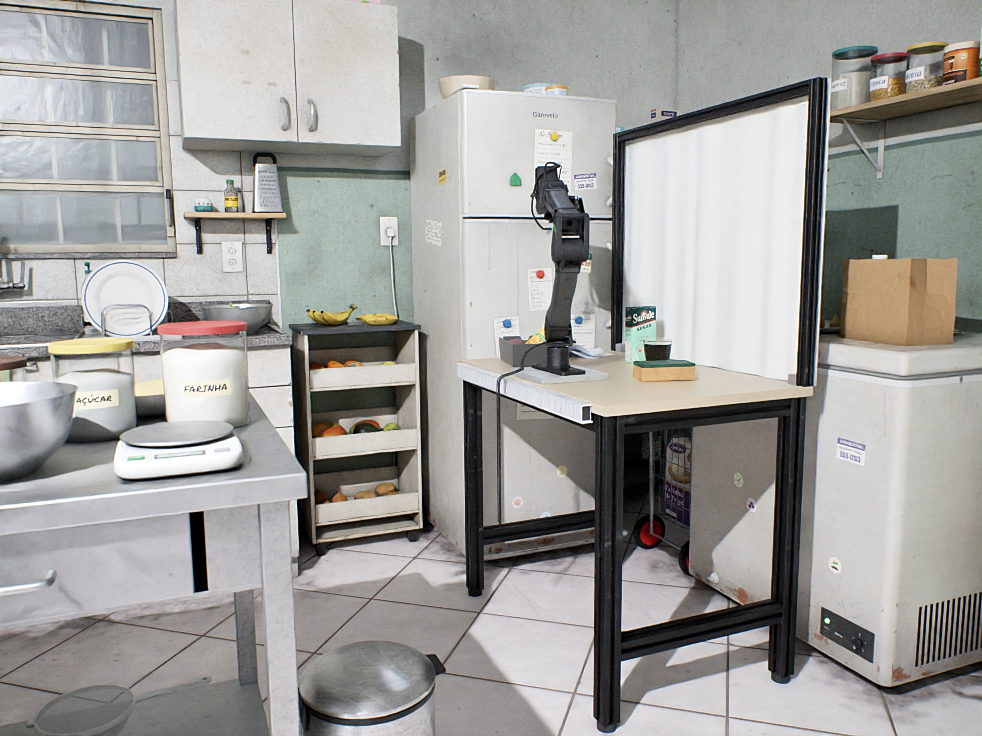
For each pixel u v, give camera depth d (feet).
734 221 7.318
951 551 6.563
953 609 6.659
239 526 3.359
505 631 7.897
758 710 6.476
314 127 9.237
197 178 9.793
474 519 8.593
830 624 6.954
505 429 9.309
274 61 8.982
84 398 3.869
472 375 7.888
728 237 7.428
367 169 10.576
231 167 9.927
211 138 8.874
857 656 6.708
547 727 6.273
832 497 6.856
